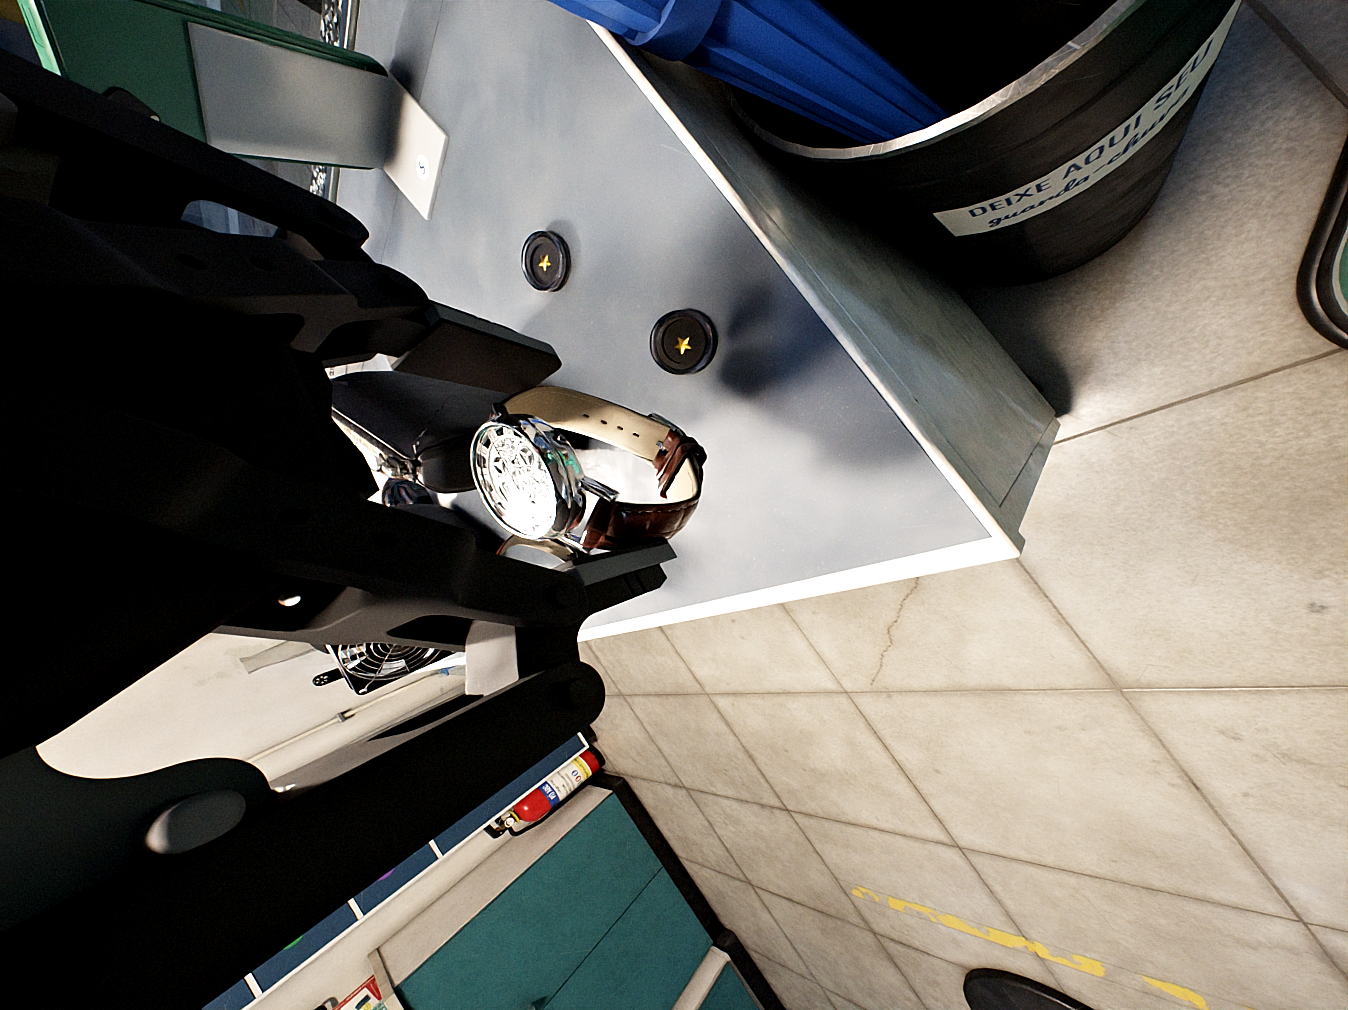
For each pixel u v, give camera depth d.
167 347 0.054
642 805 1.803
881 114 0.245
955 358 0.284
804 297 0.170
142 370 0.051
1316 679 0.515
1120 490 0.558
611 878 1.572
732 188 0.172
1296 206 0.411
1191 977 0.727
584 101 0.195
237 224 2.182
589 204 0.213
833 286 0.189
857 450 0.179
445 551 0.059
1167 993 0.761
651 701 1.454
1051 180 0.258
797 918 1.400
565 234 0.229
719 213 0.177
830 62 0.208
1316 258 0.400
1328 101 0.383
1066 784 0.735
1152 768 0.650
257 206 0.077
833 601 0.880
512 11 0.200
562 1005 1.341
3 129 0.056
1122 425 0.536
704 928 1.718
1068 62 0.162
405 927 1.415
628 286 0.217
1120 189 0.321
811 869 1.258
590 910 1.493
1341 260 0.371
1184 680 0.590
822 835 1.172
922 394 0.188
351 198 0.346
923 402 0.182
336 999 1.283
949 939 1.029
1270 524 0.493
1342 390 0.432
